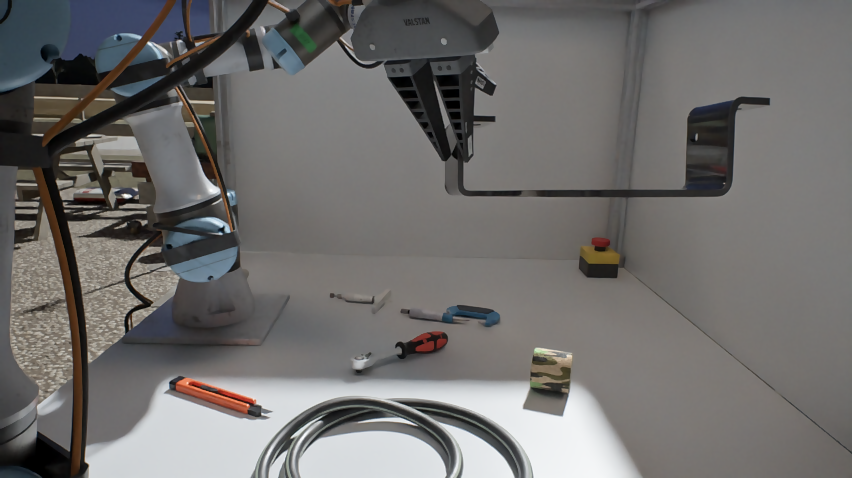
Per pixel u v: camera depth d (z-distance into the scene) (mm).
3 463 259
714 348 904
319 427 632
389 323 960
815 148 709
